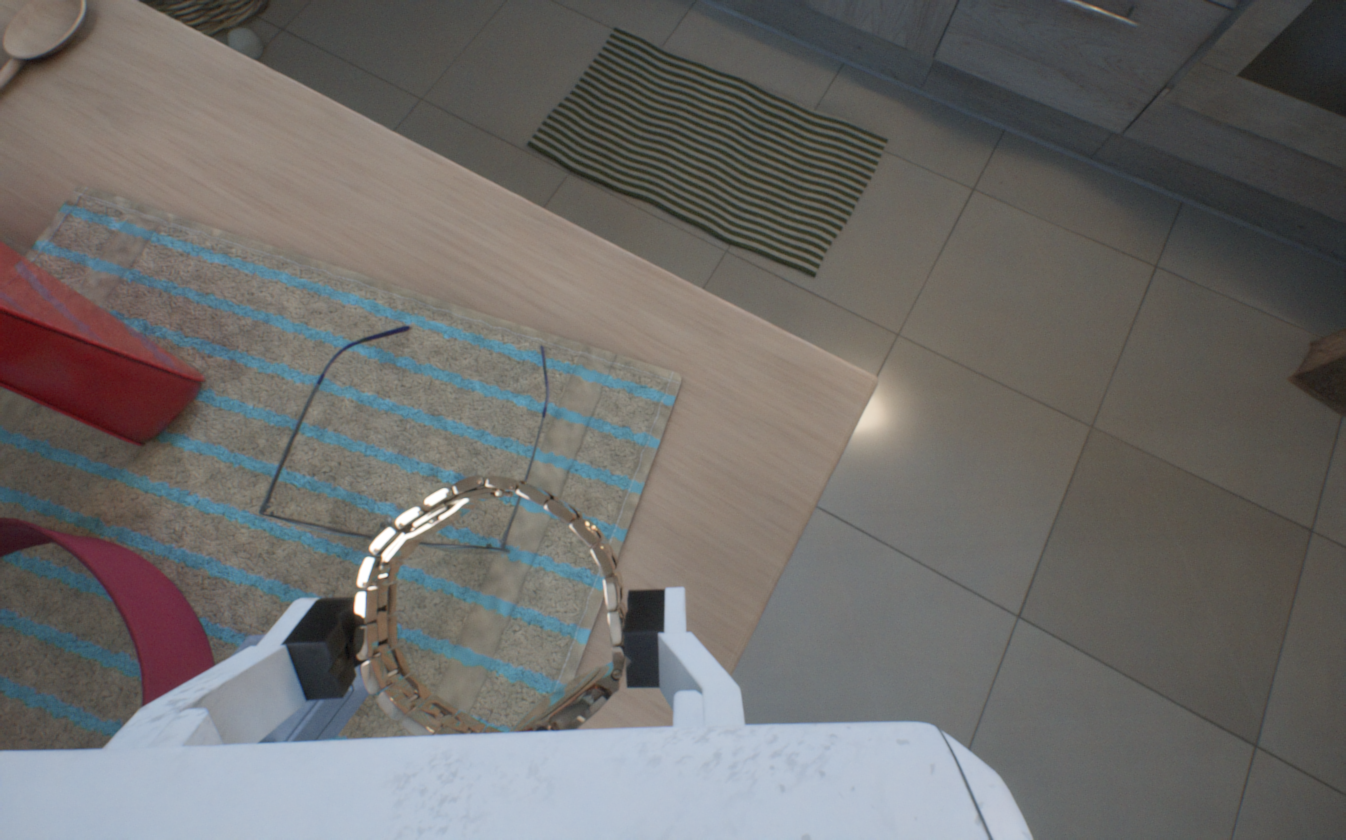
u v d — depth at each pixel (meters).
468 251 0.405
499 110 1.559
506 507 0.349
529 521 0.346
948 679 1.155
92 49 0.454
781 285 1.410
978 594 1.203
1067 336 1.370
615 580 0.149
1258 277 1.415
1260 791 1.102
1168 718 1.137
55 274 0.393
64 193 0.416
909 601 1.197
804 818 0.092
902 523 1.243
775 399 0.373
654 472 0.359
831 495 1.260
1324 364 1.260
